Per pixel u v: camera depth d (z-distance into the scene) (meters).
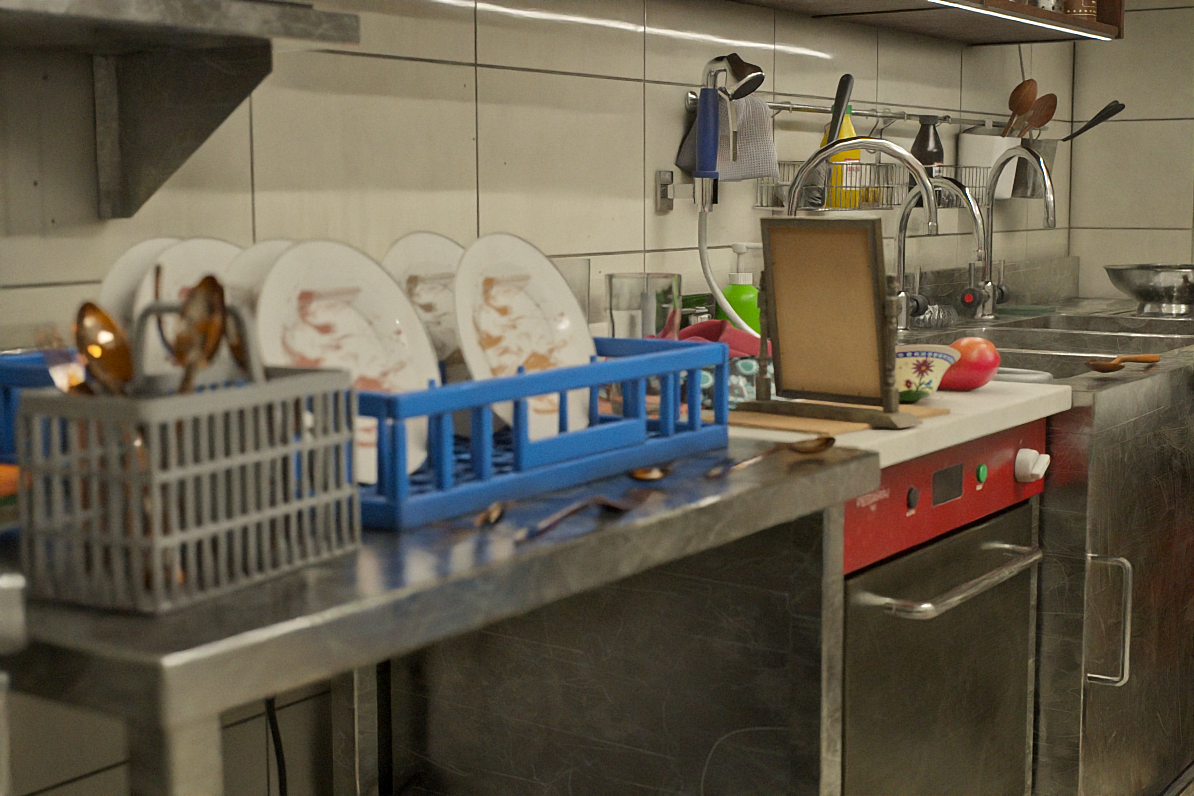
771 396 1.944
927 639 1.907
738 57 2.496
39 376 1.435
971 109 3.567
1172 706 2.670
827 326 1.827
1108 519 2.342
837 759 1.652
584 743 1.894
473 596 1.120
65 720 1.728
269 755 1.973
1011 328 3.196
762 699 1.761
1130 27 3.981
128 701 0.921
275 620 0.987
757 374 1.956
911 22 3.076
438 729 2.012
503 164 2.265
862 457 1.601
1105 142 4.039
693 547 1.351
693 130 2.621
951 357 1.948
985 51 3.609
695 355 1.590
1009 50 3.721
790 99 2.911
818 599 1.613
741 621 1.766
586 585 1.229
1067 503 2.186
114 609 1.008
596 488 1.424
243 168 1.881
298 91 1.943
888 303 1.767
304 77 1.950
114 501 0.999
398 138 2.089
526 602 1.170
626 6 2.481
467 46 2.188
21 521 1.035
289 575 1.103
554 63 2.345
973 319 3.423
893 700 1.840
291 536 1.109
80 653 0.940
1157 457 2.516
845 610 1.736
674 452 1.568
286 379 1.099
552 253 2.369
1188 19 3.907
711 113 2.521
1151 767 2.594
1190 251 3.955
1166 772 2.665
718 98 2.527
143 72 1.683
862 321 1.796
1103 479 2.312
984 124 3.498
